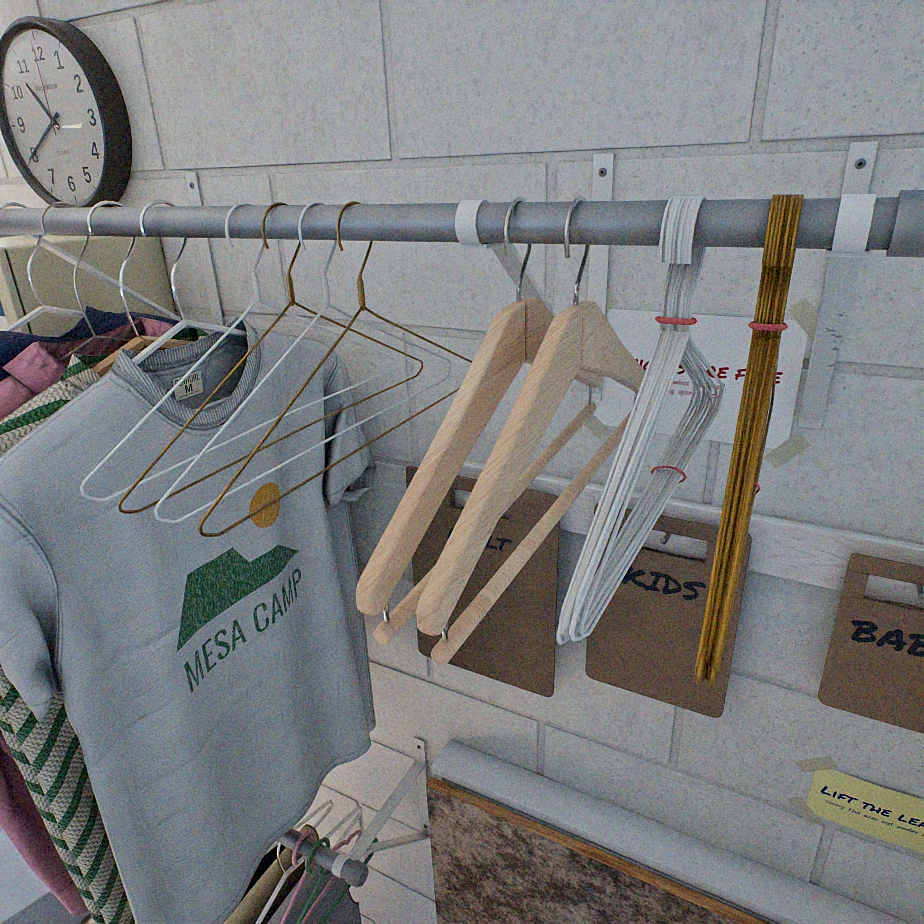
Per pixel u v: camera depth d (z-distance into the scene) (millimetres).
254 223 552
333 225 516
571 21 664
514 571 425
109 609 635
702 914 925
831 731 821
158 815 724
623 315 748
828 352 541
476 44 715
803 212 368
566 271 761
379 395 961
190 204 995
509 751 1119
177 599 689
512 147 738
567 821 1023
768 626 809
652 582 817
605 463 831
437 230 476
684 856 964
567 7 661
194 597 715
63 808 684
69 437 559
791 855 922
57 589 568
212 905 813
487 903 1166
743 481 351
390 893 1487
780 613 795
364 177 840
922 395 642
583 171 711
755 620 814
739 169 642
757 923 898
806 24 577
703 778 949
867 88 574
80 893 765
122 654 653
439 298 854
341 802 1439
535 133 721
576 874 1022
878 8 552
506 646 973
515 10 684
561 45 676
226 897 831
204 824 772
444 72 742
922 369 636
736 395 721
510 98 719
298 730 922
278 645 849
